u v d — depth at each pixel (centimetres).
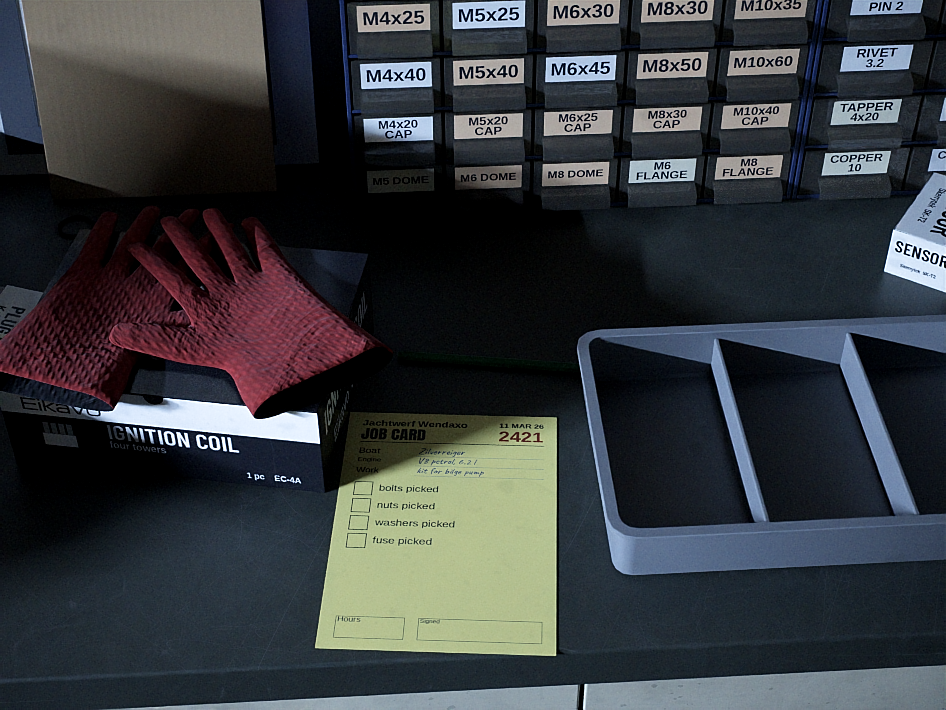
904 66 119.9
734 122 122.5
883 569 97.3
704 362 110.0
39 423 102.4
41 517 101.1
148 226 111.4
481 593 95.9
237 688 92.9
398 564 97.8
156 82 124.0
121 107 124.8
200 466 102.8
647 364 109.8
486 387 110.5
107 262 109.7
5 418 102.5
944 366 111.4
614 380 110.4
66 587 96.5
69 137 125.7
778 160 125.2
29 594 96.1
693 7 115.4
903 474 98.2
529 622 94.2
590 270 120.8
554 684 94.5
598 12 115.1
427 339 114.6
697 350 109.2
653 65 118.5
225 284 106.5
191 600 95.7
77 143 126.0
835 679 101.0
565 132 122.1
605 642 93.0
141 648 92.9
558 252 122.6
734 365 110.4
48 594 96.1
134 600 95.7
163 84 124.1
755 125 122.8
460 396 109.8
